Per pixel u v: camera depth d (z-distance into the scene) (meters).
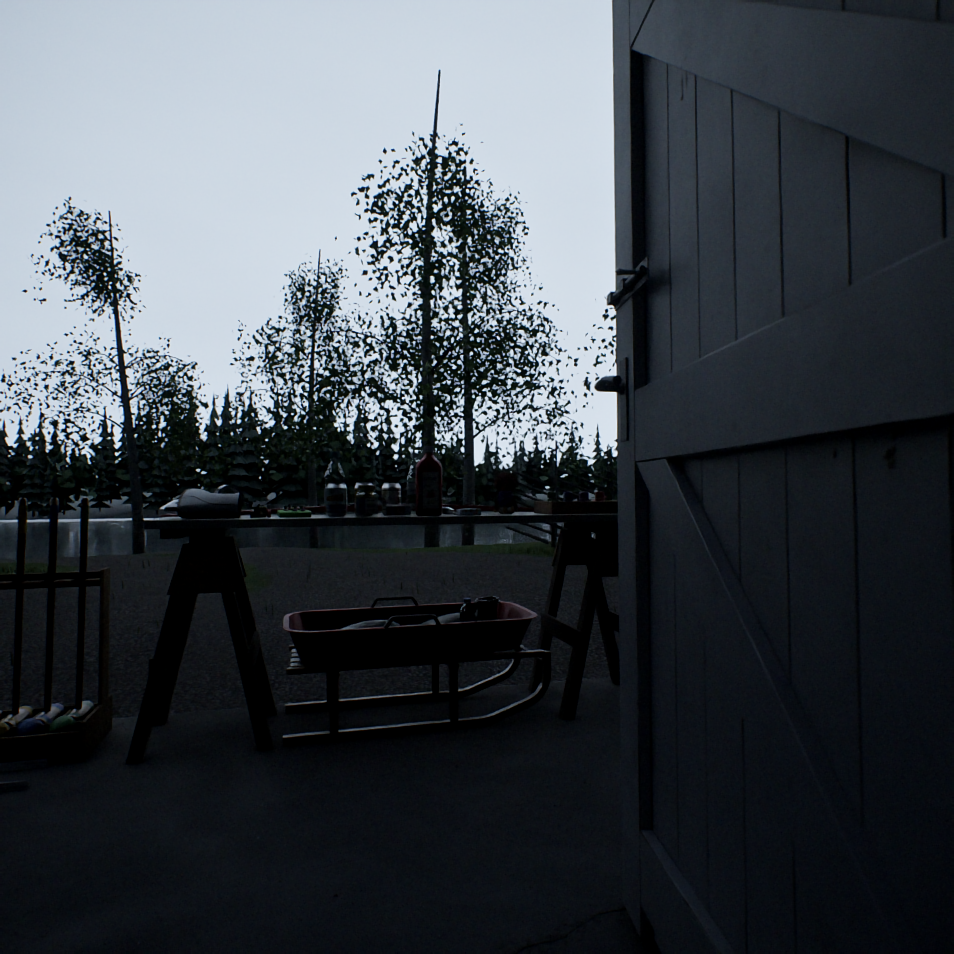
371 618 2.518
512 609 2.592
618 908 1.273
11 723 2.037
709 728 0.926
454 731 2.224
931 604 0.520
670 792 1.073
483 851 1.478
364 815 1.646
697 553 0.912
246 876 1.385
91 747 2.045
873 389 0.552
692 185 0.980
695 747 0.974
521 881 1.362
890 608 0.566
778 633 0.745
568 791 1.773
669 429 1.009
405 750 2.060
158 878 1.380
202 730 2.244
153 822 1.616
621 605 1.257
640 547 1.171
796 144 0.707
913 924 0.540
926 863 0.526
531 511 2.628
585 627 2.358
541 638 2.681
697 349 0.963
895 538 0.560
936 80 0.486
